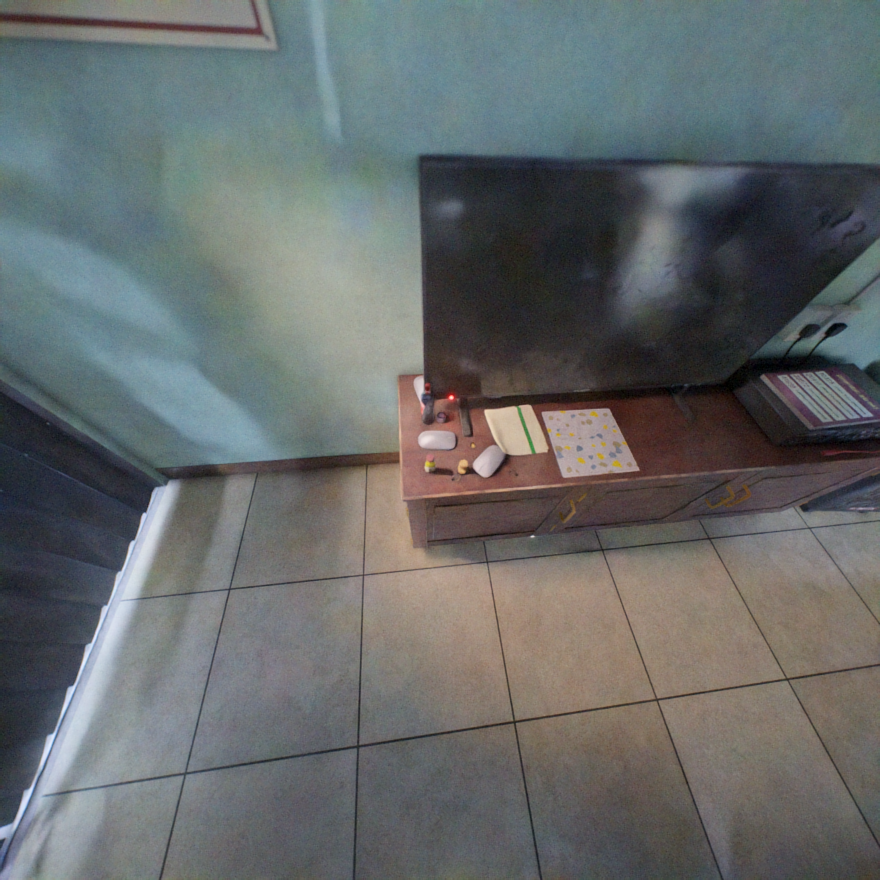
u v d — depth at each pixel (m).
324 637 1.168
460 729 1.046
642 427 1.010
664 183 0.551
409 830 0.921
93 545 1.133
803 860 0.924
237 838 0.898
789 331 1.098
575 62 0.546
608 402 1.061
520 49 0.528
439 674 1.123
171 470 1.417
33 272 0.719
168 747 0.992
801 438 0.958
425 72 0.537
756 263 0.697
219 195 0.642
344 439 1.376
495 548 1.372
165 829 0.901
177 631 1.158
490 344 0.802
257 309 0.849
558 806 0.961
